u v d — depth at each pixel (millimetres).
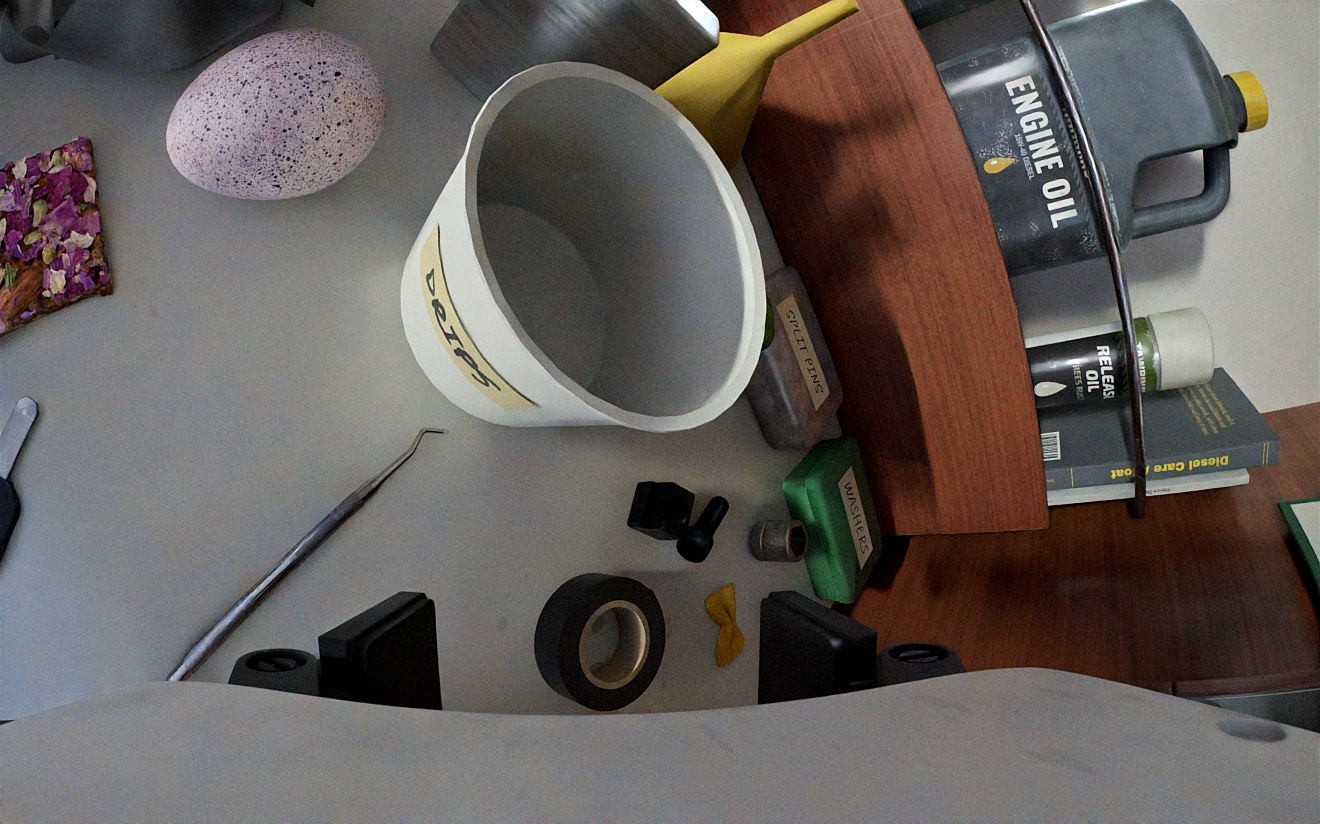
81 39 69
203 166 101
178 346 118
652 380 213
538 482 219
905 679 58
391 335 177
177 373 118
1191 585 246
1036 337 378
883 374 395
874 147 322
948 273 330
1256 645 173
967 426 367
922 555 450
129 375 105
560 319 235
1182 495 323
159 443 111
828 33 299
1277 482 255
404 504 174
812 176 360
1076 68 236
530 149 181
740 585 311
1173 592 253
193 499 118
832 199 359
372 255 173
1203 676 186
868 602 424
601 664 227
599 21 167
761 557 320
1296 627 159
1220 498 290
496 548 199
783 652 94
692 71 254
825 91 322
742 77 257
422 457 182
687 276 222
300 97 106
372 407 169
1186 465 278
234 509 128
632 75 191
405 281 171
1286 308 283
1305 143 210
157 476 110
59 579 79
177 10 87
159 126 108
